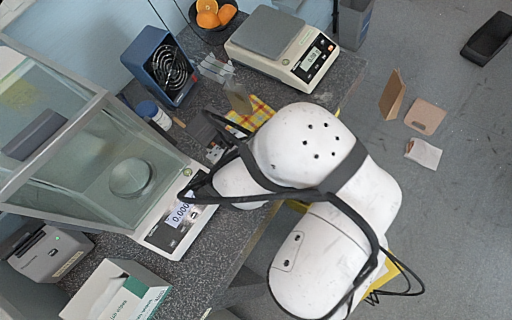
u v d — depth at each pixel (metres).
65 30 0.600
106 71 0.709
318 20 1.600
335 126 0.195
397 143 1.538
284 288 0.198
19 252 0.519
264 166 0.225
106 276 0.483
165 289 0.523
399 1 1.957
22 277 0.601
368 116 1.614
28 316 0.506
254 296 1.108
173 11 0.790
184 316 0.522
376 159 1.508
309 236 0.207
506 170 1.448
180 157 0.519
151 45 0.561
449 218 1.369
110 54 0.699
